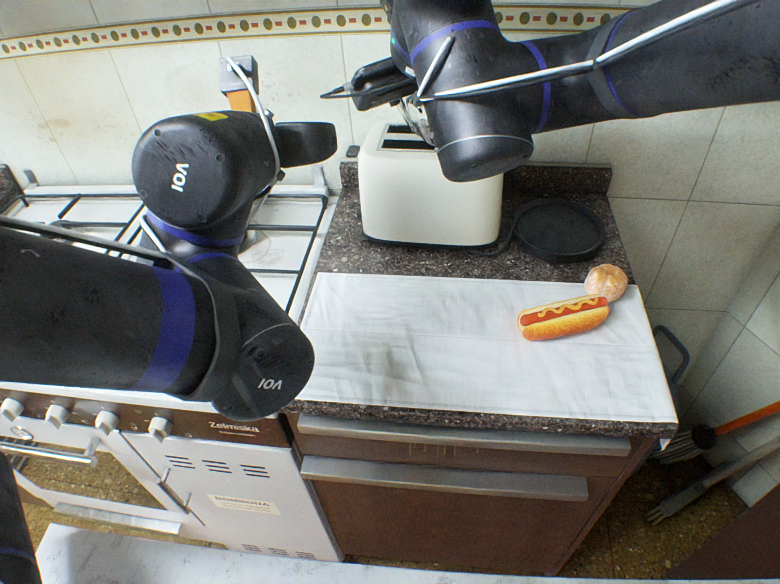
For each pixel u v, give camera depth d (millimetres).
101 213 1205
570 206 1002
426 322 827
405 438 734
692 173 1016
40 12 928
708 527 1380
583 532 1017
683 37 345
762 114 901
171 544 700
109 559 686
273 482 982
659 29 332
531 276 889
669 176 1029
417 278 901
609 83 442
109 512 1318
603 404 696
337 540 1292
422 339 802
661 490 1474
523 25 857
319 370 771
